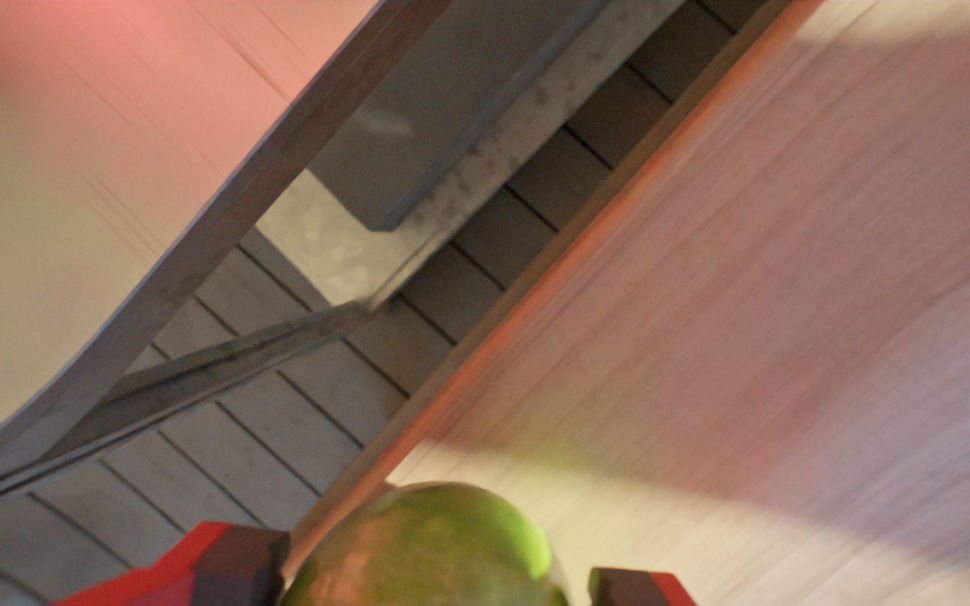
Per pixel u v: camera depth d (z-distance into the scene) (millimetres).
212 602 73
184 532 1147
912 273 103
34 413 257
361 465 628
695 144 105
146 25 215
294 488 1093
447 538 78
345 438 1063
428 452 121
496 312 582
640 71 903
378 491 124
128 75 219
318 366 1050
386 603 70
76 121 224
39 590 1193
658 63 896
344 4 204
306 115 226
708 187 106
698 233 107
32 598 1196
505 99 740
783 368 109
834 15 99
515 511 94
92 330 237
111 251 231
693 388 112
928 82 99
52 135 226
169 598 70
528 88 784
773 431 111
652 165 109
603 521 118
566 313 113
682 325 110
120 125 222
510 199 957
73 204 230
